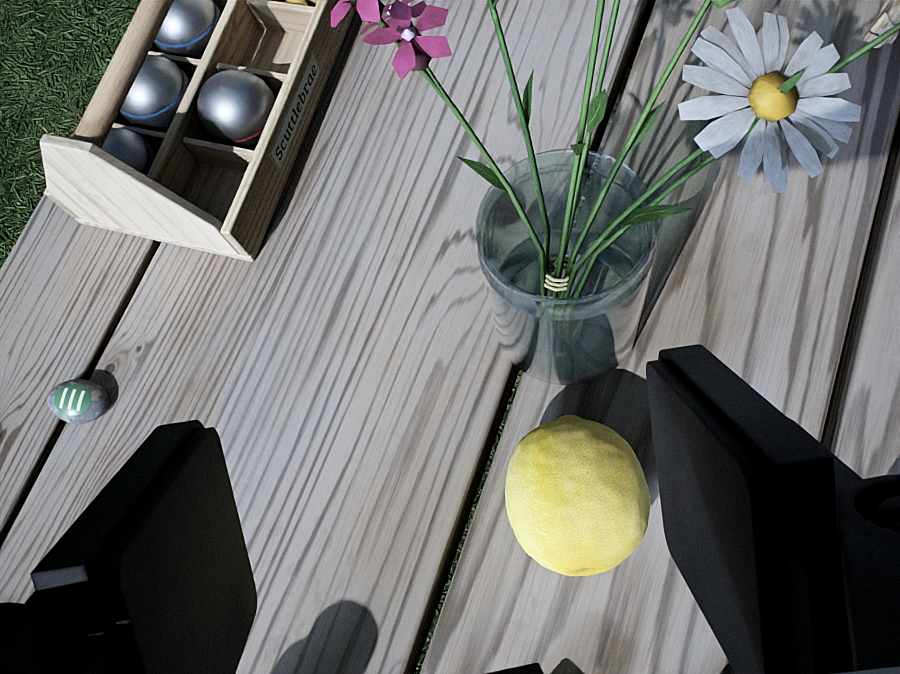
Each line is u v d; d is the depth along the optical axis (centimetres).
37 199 139.3
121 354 77.0
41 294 80.7
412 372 42.3
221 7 85.6
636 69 46.7
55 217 83.7
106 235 82.0
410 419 41.4
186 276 79.0
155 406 74.6
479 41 49.0
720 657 35.7
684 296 41.6
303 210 79.6
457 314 43.1
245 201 74.1
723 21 46.9
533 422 40.4
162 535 9.1
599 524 32.8
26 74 149.6
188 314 77.5
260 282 77.5
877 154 42.7
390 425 41.5
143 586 8.4
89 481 73.0
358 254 45.2
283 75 79.4
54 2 154.8
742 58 20.3
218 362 75.2
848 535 6.7
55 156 67.2
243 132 76.9
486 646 37.2
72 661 7.7
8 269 82.3
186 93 78.9
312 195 80.1
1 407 76.9
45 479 73.7
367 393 42.3
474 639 37.4
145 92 77.7
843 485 8.5
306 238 46.1
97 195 73.2
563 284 34.7
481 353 42.1
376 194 46.4
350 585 39.0
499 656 37.0
